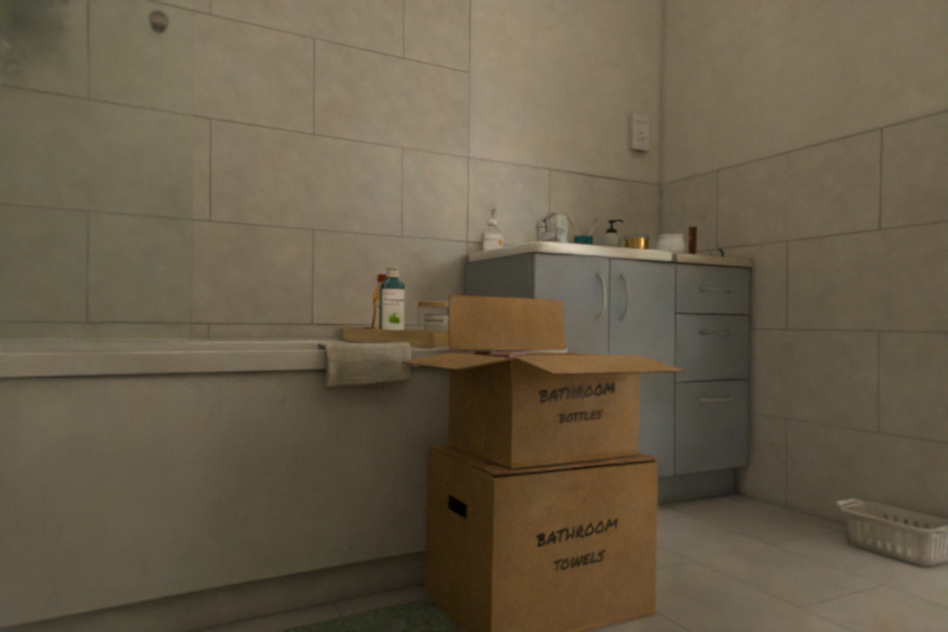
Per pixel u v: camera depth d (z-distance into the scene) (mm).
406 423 1484
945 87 1834
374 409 1448
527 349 1562
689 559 1719
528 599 1240
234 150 1963
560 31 2532
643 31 2728
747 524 2031
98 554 1204
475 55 2357
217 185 1940
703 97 2578
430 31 2263
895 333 1923
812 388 2146
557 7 2525
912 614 1430
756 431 2330
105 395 1208
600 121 2624
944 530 1678
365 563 1469
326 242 2092
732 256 2429
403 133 2216
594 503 1314
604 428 1356
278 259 2022
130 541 1228
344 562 1417
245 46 1979
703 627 1339
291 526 1364
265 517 1340
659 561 1700
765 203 2310
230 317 1957
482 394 1329
